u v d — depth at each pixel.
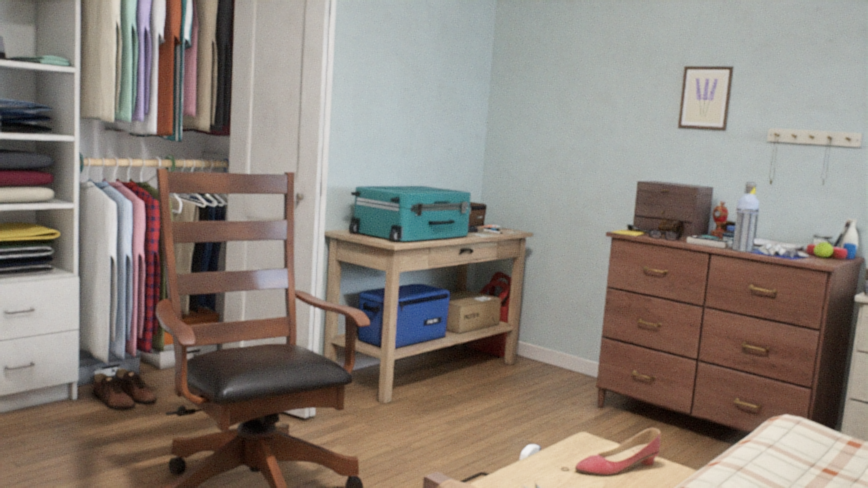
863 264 3.489
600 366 3.820
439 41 4.342
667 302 3.579
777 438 1.926
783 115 3.667
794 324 3.248
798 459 1.835
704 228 3.779
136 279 3.464
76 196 3.370
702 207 3.720
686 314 3.525
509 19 4.613
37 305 3.293
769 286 3.286
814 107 3.579
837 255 3.346
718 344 3.440
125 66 3.310
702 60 3.896
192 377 2.522
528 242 4.621
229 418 2.410
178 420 3.344
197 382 2.483
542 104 4.503
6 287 3.189
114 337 3.431
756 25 3.721
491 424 3.556
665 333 3.595
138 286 3.510
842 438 1.966
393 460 3.100
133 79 3.339
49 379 3.376
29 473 2.776
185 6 3.456
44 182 3.288
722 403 3.444
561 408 3.831
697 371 3.527
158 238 3.517
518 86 4.601
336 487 2.838
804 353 3.213
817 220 3.600
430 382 4.080
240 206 3.513
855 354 3.126
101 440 3.090
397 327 3.830
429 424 3.503
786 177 3.675
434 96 4.376
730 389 3.417
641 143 4.129
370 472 2.979
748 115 3.769
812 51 3.571
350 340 2.749
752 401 3.360
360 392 3.853
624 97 4.175
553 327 4.545
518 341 4.701
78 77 3.305
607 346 3.789
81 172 3.419
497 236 4.168
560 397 3.992
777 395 3.291
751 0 3.729
